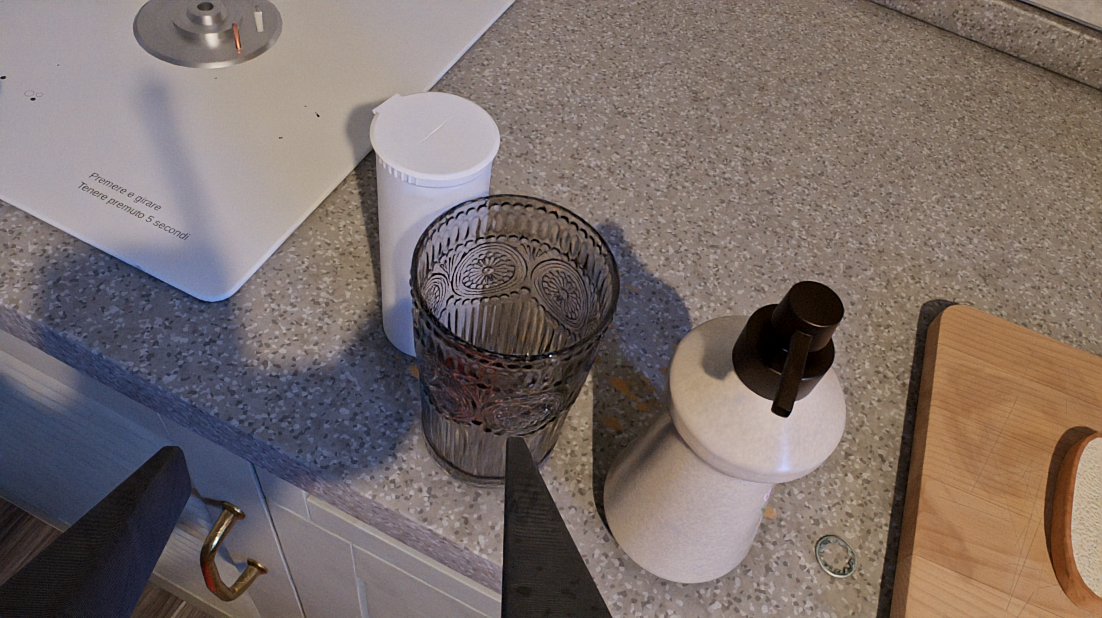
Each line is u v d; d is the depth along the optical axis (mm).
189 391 396
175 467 177
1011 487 414
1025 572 387
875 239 534
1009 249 548
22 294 414
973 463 419
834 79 635
